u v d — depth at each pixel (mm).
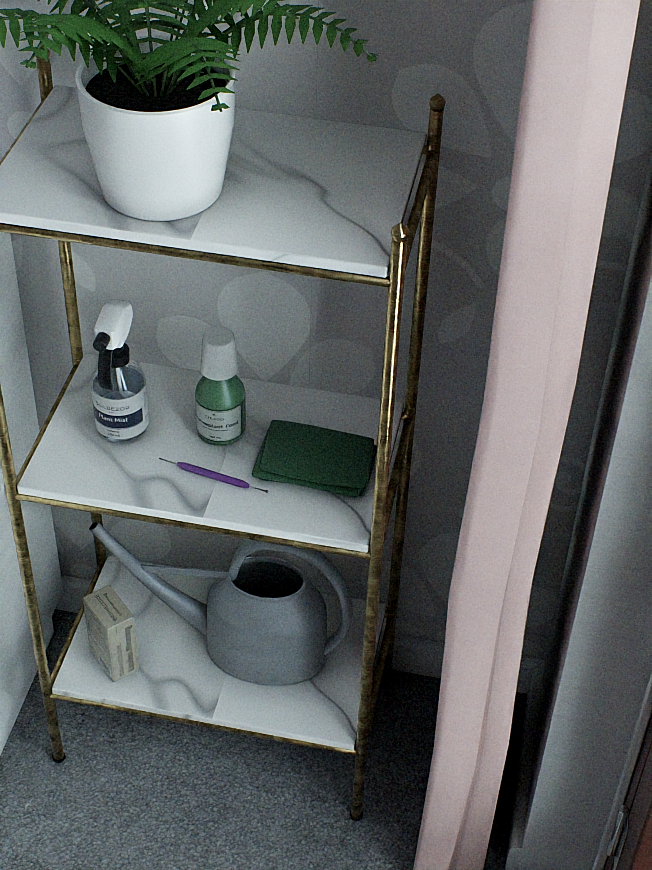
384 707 1998
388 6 1385
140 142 1235
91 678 1824
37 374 1815
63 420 1643
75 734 1952
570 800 1684
